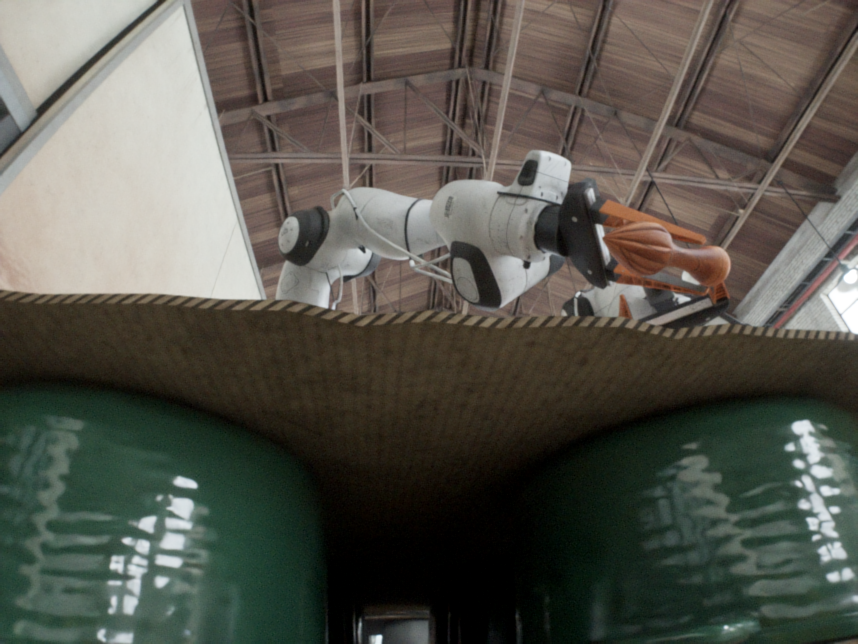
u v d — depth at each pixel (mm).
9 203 1028
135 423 212
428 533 462
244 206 8236
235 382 228
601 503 247
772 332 208
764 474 211
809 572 180
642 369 227
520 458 311
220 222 2549
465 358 215
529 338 204
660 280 479
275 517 241
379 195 808
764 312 8711
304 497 272
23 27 1094
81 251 1340
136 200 1652
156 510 195
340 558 560
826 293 7268
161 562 184
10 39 1056
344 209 844
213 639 182
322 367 218
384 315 196
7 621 146
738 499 208
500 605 529
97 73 1321
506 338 203
